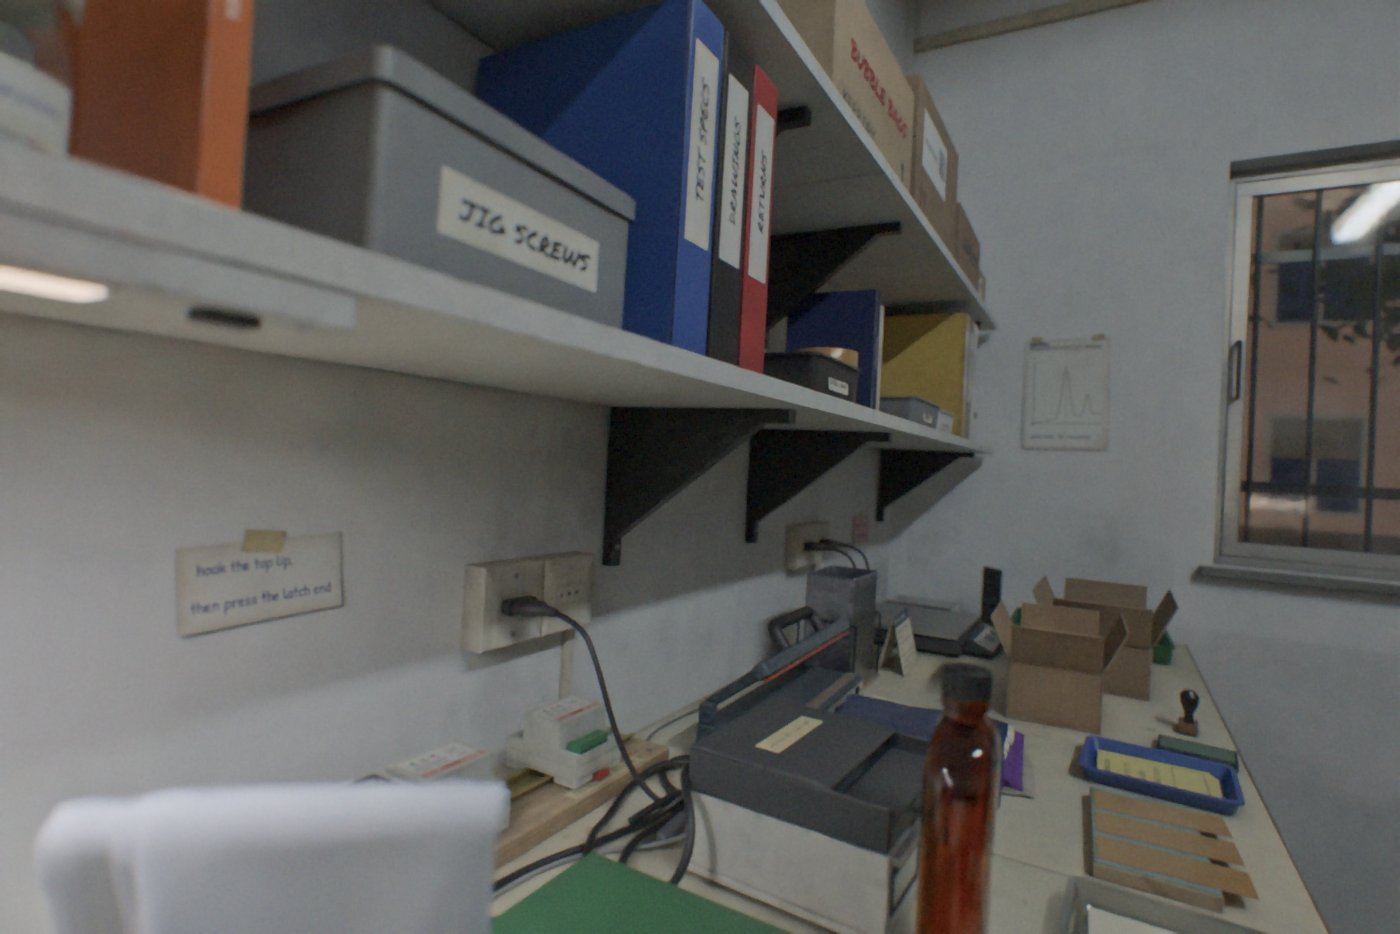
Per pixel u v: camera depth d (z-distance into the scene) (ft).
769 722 2.079
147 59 1.083
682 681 3.563
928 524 6.720
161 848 0.707
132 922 0.727
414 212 1.168
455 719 2.310
